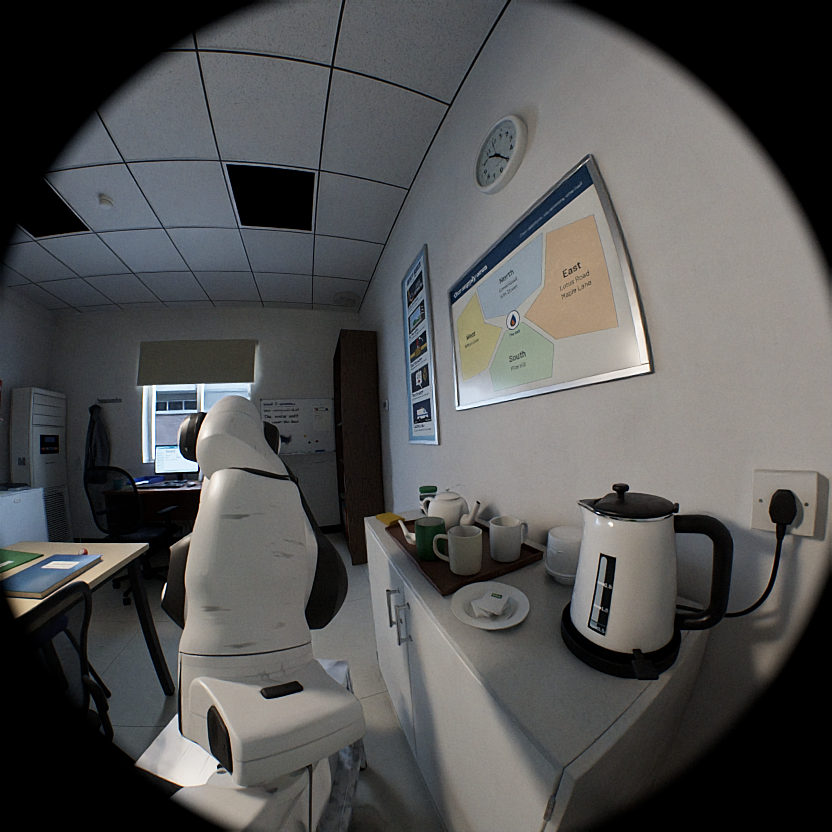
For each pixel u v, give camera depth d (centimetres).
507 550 58.1
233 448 33.0
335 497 307.2
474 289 95.1
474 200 90.1
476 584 48.5
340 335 240.1
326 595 23.0
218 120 81.6
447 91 85.1
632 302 42.6
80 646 31.9
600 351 51.3
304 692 9.9
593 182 44.7
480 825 23.5
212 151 97.0
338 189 142.8
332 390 314.3
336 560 25.9
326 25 52.9
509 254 75.5
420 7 49.2
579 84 40.0
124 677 70.4
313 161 119.3
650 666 19.8
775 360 22.6
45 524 137.2
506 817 18.9
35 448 146.3
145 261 163.4
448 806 34.8
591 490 55.0
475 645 33.8
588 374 54.7
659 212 34.8
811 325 17.5
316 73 71.9
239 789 6.7
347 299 293.8
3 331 118.7
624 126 35.0
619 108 34.3
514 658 30.1
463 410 108.1
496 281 82.8
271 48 57.2
